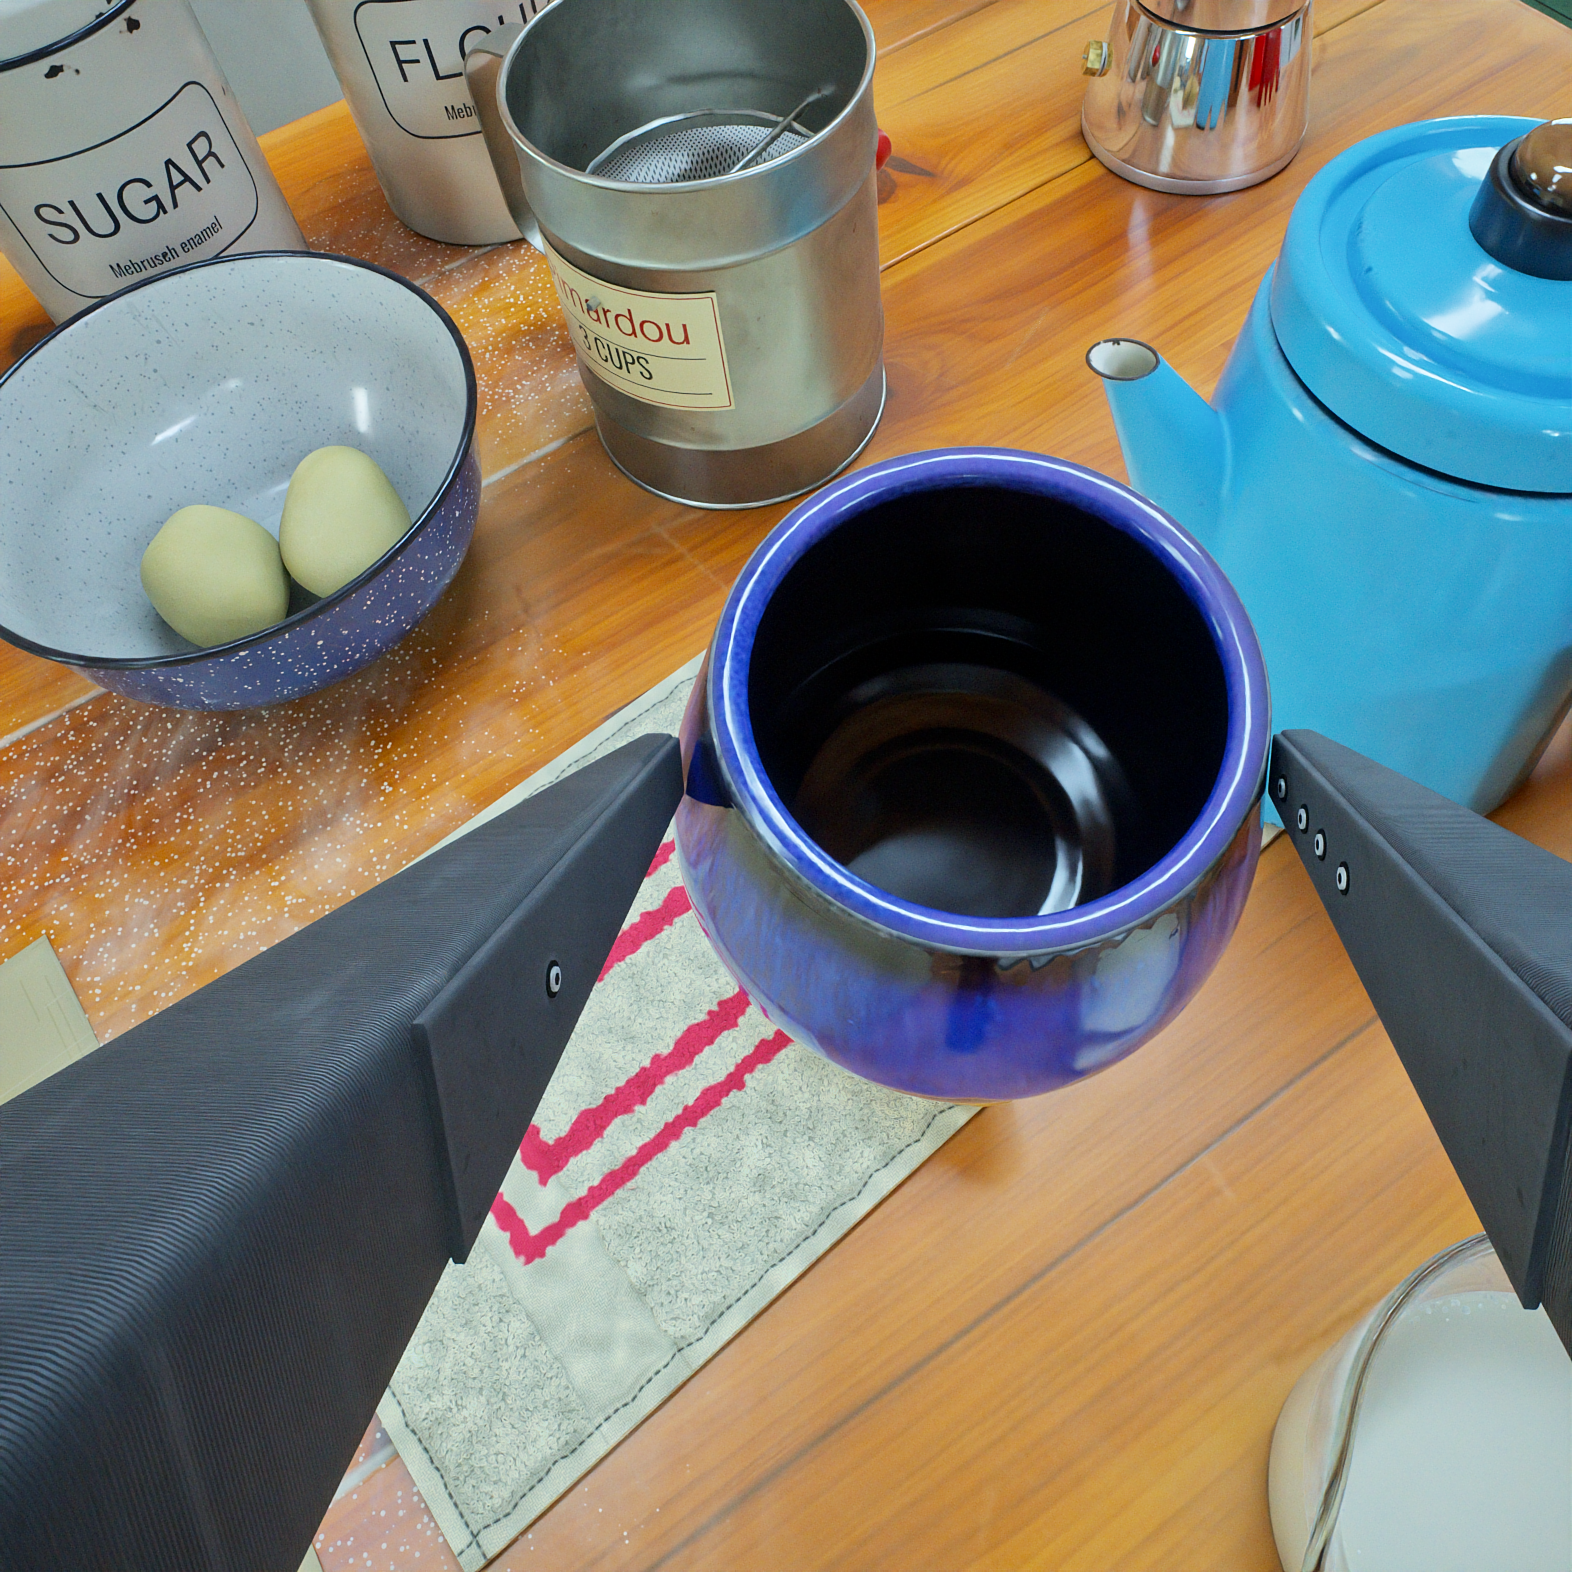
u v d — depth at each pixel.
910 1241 0.358
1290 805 0.156
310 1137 0.079
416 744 0.450
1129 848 0.212
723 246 0.392
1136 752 0.215
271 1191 0.074
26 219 0.467
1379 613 0.327
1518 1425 0.275
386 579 0.396
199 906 0.424
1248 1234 0.353
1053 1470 0.328
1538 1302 0.091
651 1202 0.363
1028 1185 0.363
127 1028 0.404
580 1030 0.390
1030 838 0.217
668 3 0.444
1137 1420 0.333
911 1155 0.365
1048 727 0.223
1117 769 0.217
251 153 0.511
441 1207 0.097
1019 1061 0.167
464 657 0.468
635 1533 0.327
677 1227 0.359
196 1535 0.066
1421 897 0.111
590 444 0.516
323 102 1.135
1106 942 0.148
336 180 0.612
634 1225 0.360
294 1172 0.077
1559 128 0.283
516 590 0.482
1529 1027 0.090
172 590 0.441
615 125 0.471
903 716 0.225
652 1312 0.349
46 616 0.435
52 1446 0.057
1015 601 0.216
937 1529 0.323
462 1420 0.339
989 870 0.214
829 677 0.220
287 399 0.499
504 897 0.115
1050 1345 0.343
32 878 0.434
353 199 0.604
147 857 0.435
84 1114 0.079
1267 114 0.543
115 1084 0.082
